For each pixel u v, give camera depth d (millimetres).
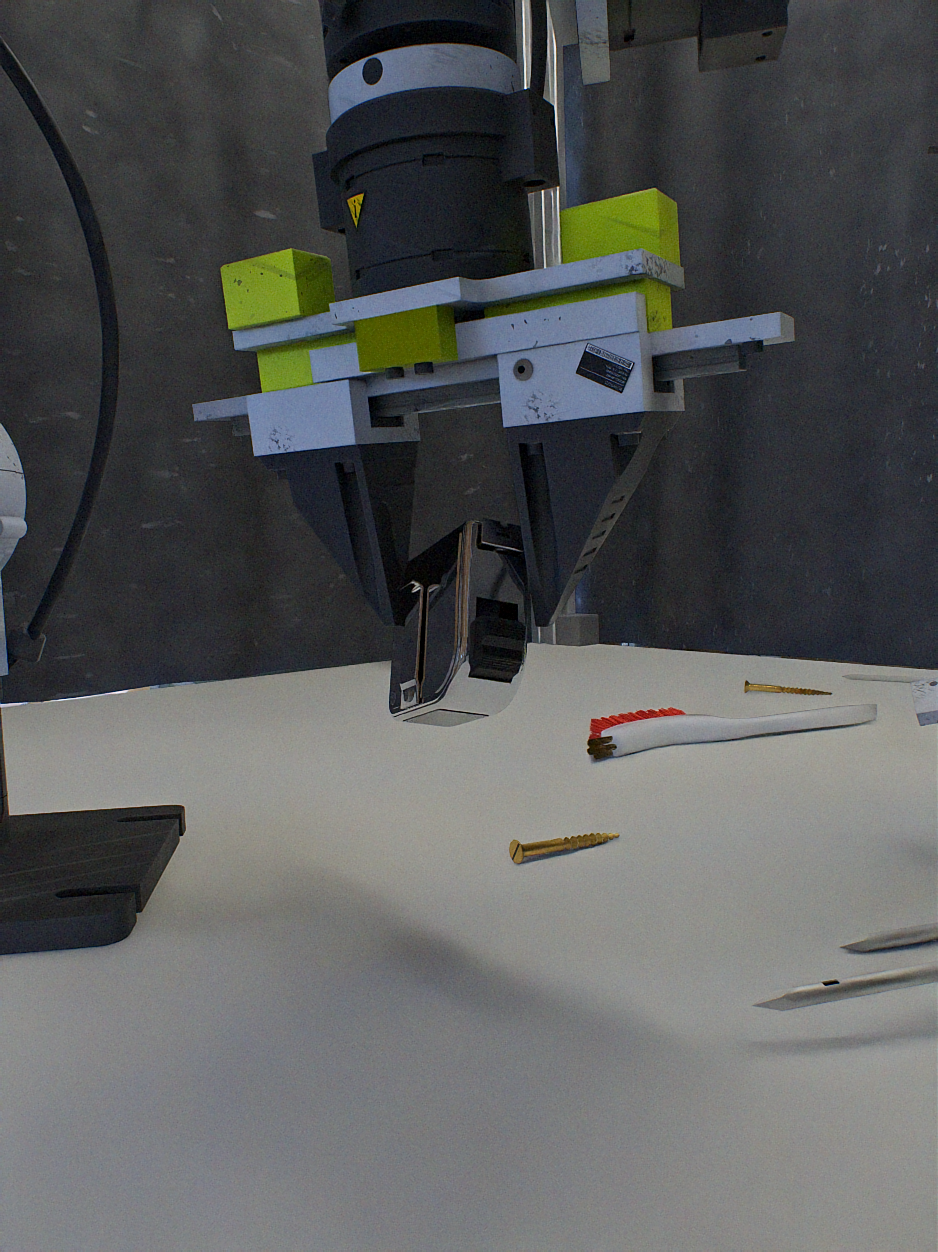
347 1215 168
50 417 797
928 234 811
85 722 692
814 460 908
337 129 267
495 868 347
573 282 251
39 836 371
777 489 932
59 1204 173
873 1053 215
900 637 851
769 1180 173
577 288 256
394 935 290
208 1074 215
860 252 863
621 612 1125
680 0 253
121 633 852
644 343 249
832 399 893
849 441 884
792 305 904
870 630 871
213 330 887
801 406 909
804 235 891
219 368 893
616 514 283
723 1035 225
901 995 241
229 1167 182
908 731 565
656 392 258
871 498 865
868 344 862
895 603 852
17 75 285
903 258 832
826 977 253
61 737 636
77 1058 224
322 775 502
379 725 642
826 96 869
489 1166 180
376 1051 223
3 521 329
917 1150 180
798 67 881
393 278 267
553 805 429
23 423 786
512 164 263
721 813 408
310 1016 241
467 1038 227
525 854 351
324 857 366
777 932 283
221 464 898
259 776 504
